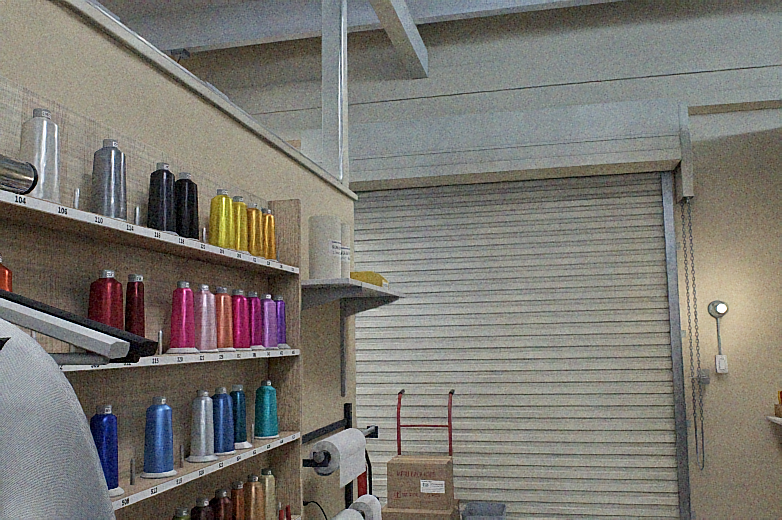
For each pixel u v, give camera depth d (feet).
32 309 1.593
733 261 15.196
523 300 15.959
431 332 16.355
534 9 14.548
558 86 15.931
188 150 5.268
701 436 14.989
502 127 15.199
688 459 15.002
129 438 4.278
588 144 14.743
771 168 15.204
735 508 14.690
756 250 15.110
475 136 15.316
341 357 8.807
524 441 15.642
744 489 14.688
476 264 16.275
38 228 3.583
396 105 16.772
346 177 9.596
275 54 17.662
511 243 16.144
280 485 6.283
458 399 16.072
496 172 15.172
